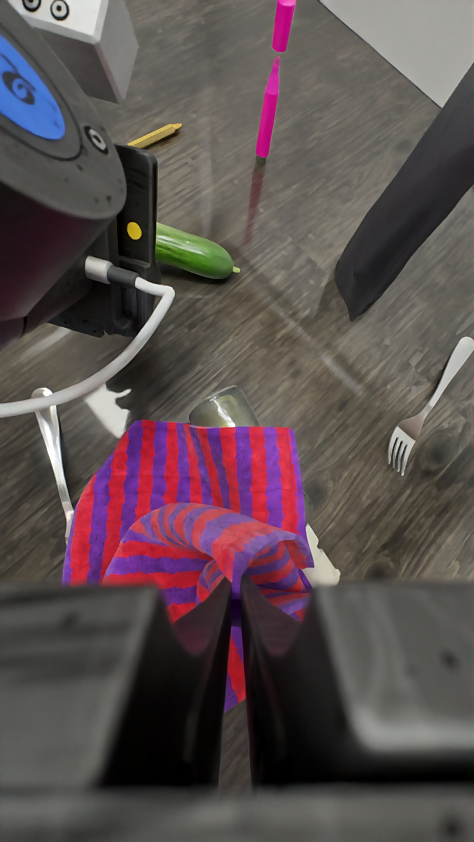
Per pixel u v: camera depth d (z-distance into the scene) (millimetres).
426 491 327
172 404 317
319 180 405
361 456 327
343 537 307
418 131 446
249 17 460
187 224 367
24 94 65
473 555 317
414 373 357
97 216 72
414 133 444
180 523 179
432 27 417
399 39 448
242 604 105
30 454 291
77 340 321
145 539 255
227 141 402
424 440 340
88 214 69
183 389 322
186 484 297
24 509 280
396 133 440
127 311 202
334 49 465
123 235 177
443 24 408
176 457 301
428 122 453
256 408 326
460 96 224
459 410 353
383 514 316
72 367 314
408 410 345
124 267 185
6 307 87
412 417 336
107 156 82
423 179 232
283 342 347
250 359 338
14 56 66
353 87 451
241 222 377
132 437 293
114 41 112
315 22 474
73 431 300
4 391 301
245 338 343
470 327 380
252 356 339
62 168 67
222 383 328
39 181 61
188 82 418
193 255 319
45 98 70
